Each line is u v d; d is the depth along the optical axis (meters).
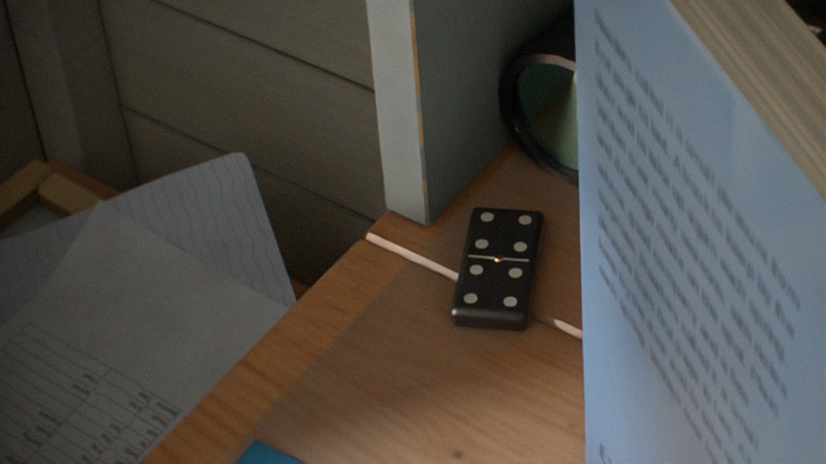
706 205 0.322
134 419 0.844
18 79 1.095
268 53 1.001
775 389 0.314
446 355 0.512
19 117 1.111
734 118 0.296
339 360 0.511
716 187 0.314
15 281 0.919
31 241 0.926
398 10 0.490
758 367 0.319
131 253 0.921
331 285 0.533
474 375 0.506
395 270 0.538
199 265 0.910
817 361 0.290
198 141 1.109
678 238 0.344
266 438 0.489
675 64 0.317
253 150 1.076
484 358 0.511
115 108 1.130
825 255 0.274
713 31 0.304
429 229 0.551
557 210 0.556
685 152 0.325
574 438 0.489
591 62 0.367
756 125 0.287
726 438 0.350
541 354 0.512
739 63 0.297
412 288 0.532
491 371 0.507
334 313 0.525
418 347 0.514
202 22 1.020
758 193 0.295
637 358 0.397
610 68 0.356
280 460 0.482
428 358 0.511
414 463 0.483
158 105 1.108
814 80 0.293
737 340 0.327
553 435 0.489
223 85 1.049
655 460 0.407
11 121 1.105
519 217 0.542
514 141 0.581
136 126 1.141
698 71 0.306
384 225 0.552
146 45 1.071
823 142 0.280
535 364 0.509
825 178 0.273
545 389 0.502
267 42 0.995
